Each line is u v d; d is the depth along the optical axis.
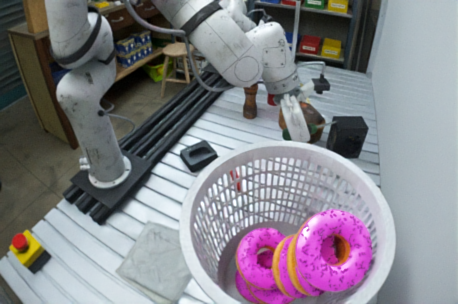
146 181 0.658
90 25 0.470
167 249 0.481
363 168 0.731
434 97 0.437
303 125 0.471
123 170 0.620
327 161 0.420
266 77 0.509
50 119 1.566
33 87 1.478
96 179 0.585
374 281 0.225
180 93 1.034
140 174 0.635
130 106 2.162
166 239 0.503
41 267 0.375
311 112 0.837
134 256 0.453
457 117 0.329
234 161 0.415
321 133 0.844
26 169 1.359
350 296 0.240
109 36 0.540
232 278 0.439
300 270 0.254
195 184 0.354
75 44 0.427
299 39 2.242
